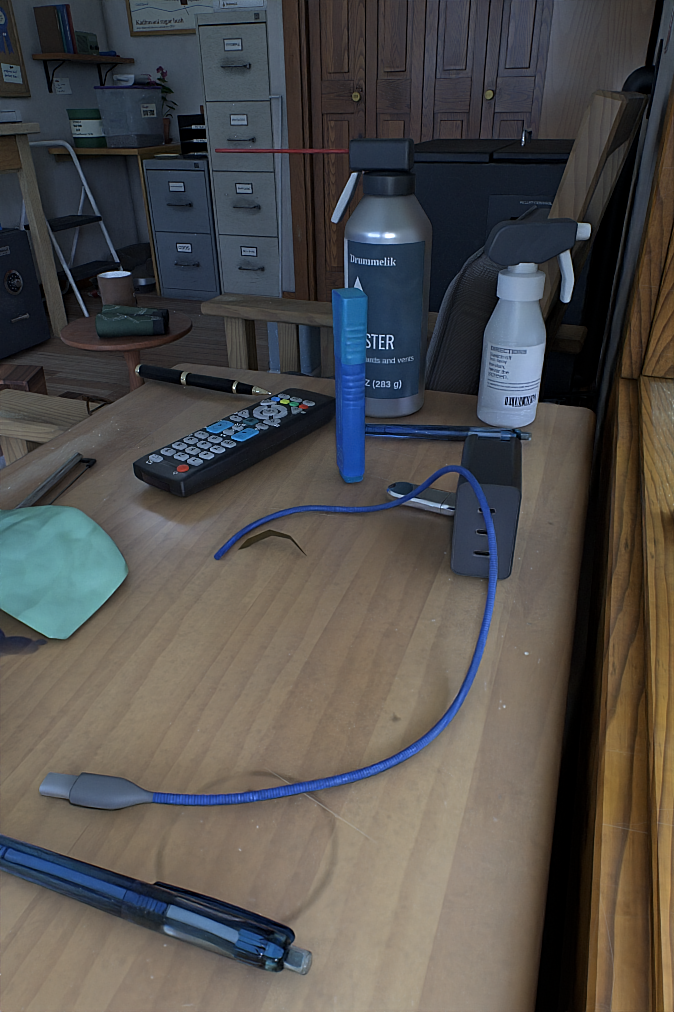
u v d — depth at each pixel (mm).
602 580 376
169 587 371
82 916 222
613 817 231
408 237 491
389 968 207
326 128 3274
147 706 298
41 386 2195
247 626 343
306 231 3485
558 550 397
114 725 289
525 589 366
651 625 305
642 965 191
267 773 268
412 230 491
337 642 332
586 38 2105
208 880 231
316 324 1390
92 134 3744
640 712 270
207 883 230
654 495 403
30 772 269
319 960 209
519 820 249
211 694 304
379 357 533
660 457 445
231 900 225
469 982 204
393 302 511
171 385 634
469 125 3062
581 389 2621
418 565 386
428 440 526
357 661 320
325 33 3084
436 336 775
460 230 1567
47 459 506
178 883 230
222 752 277
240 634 338
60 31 3555
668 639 297
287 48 3107
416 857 237
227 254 3762
